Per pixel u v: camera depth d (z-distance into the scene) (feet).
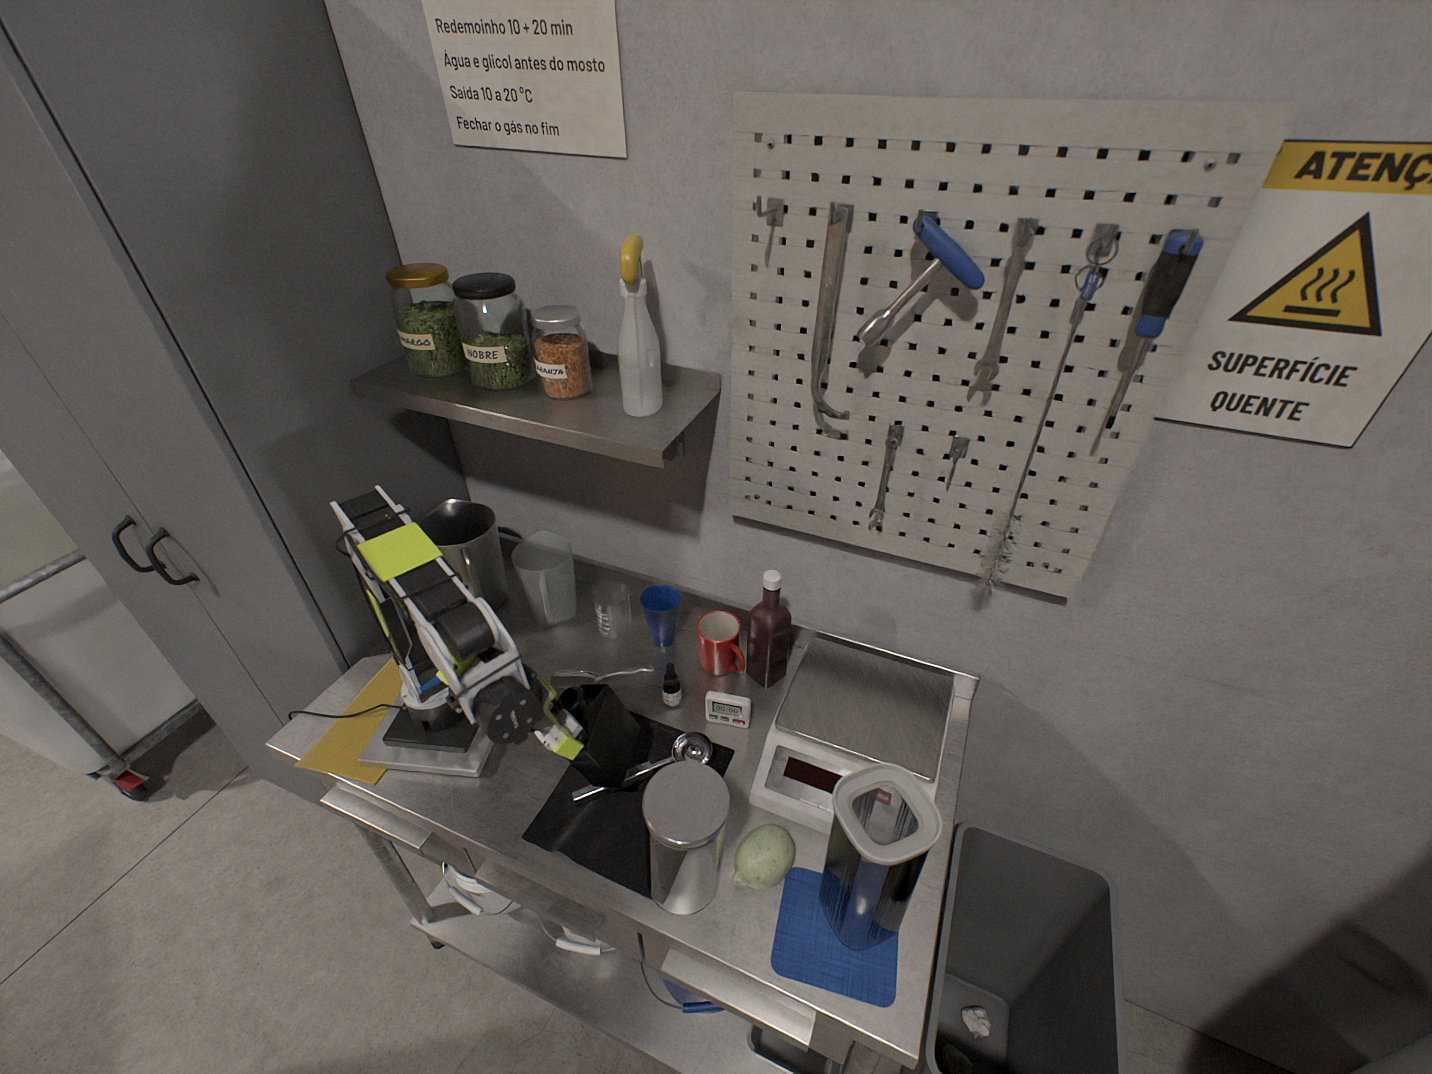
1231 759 3.568
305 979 5.348
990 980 5.133
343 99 3.355
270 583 3.864
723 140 2.810
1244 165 2.145
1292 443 2.620
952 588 3.651
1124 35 2.160
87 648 5.737
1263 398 2.561
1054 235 2.448
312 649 4.182
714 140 2.824
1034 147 2.326
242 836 6.277
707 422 3.671
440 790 3.470
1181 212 2.269
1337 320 2.346
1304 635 3.034
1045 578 3.268
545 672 4.094
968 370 2.842
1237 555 2.946
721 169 2.879
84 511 4.340
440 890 5.424
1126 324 2.517
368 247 3.666
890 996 2.734
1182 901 4.341
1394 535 2.667
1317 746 3.326
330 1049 4.991
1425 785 3.222
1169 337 2.487
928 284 2.710
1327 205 2.192
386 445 4.094
